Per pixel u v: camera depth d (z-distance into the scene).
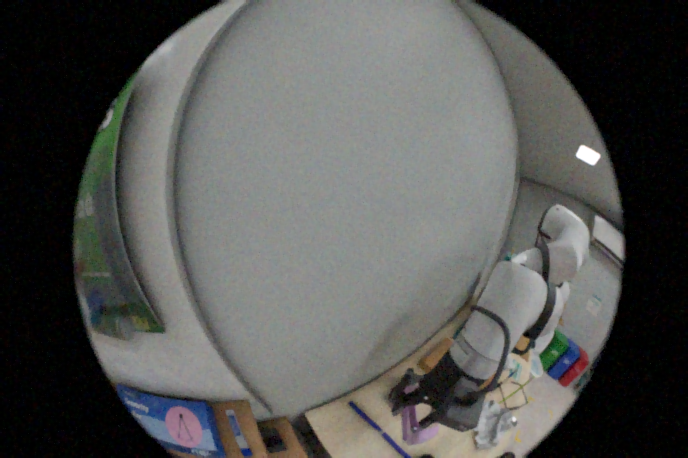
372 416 0.254
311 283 0.118
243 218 0.076
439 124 0.124
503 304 0.106
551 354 0.569
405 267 0.181
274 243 0.091
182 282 0.056
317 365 0.174
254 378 0.125
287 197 0.085
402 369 0.403
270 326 0.112
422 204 0.153
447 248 0.236
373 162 0.105
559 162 0.440
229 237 0.075
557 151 0.370
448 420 0.065
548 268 0.137
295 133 0.072
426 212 0.162
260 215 0.081
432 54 0.078
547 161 0.587
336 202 0.103
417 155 0.124
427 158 0.132
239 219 0.075
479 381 0.098
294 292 0.112
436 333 0.587
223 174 0.061
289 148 0.074
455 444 0.125
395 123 0.100
